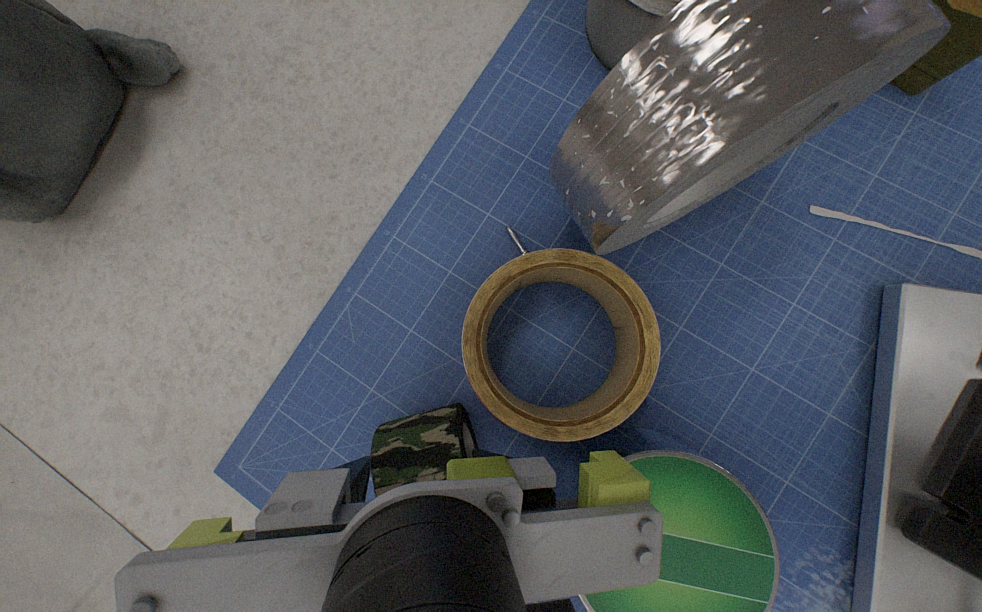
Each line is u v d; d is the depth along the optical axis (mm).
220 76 278
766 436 211
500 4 259
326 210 258
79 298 271
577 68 245
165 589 93
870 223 216
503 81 250
